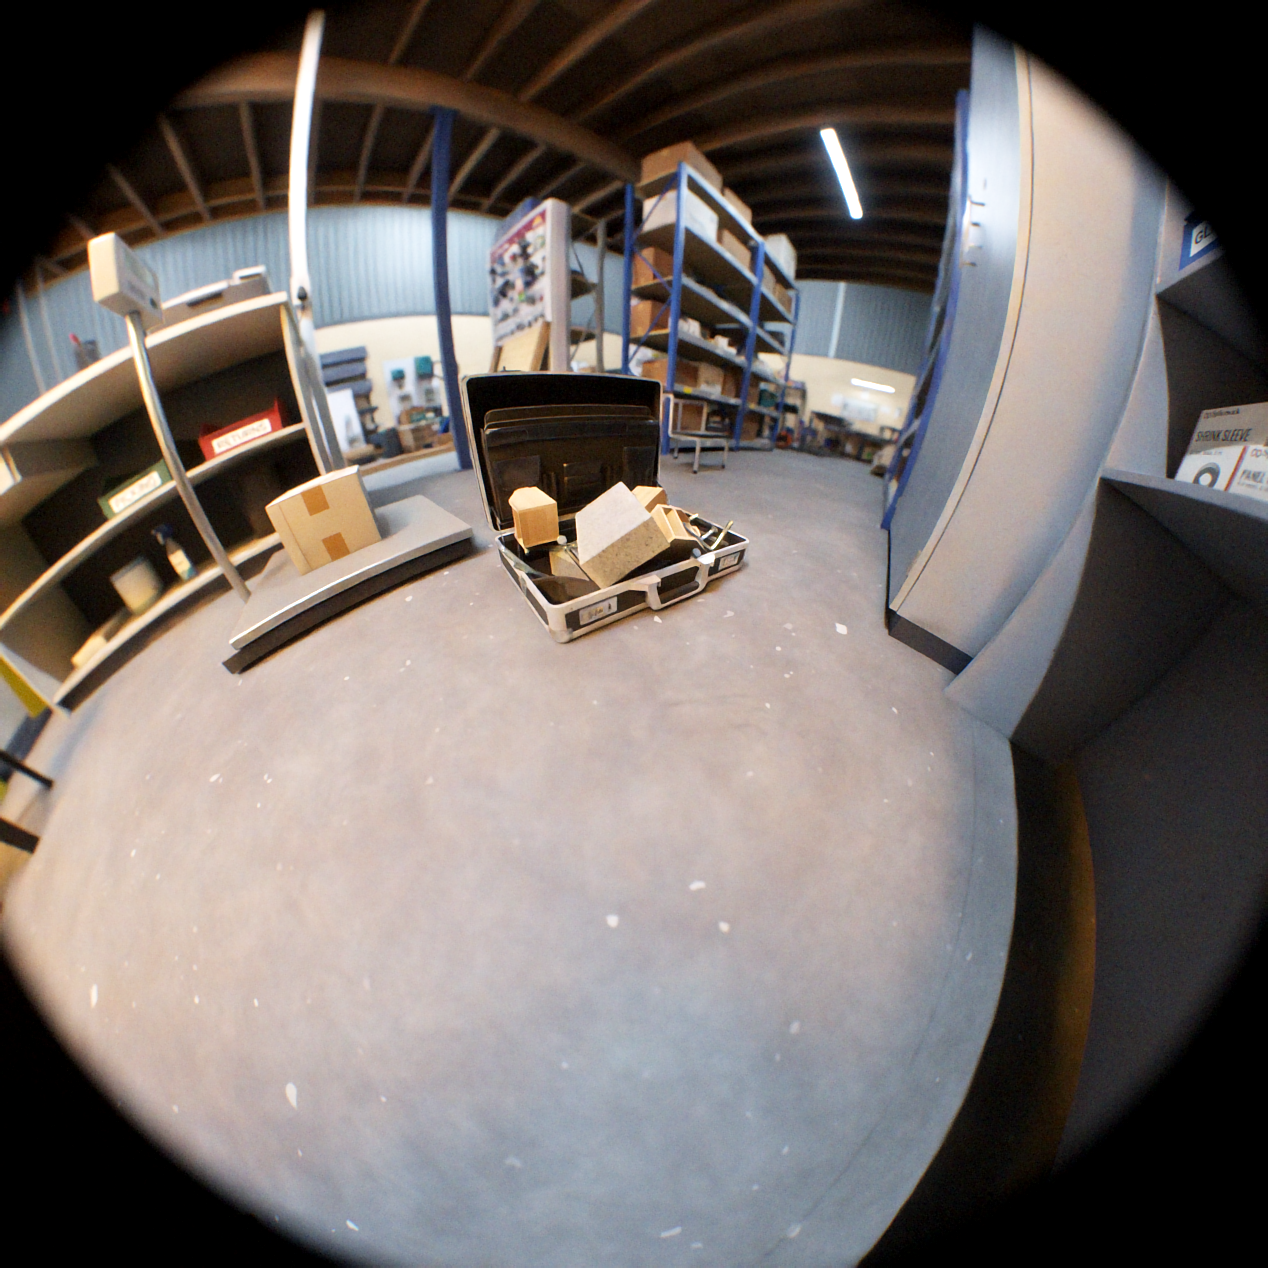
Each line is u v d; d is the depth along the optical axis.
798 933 0.158
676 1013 0.118
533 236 0.972
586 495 0.637
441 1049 0.072
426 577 0.574
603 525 0.435
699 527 0.680
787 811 0.247
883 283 1.618
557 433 0.502
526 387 0.459
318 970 0.085
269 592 0.398
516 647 0.419
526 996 0.123
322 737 0.269
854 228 0.984
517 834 0.229
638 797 0.264
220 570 0.496
